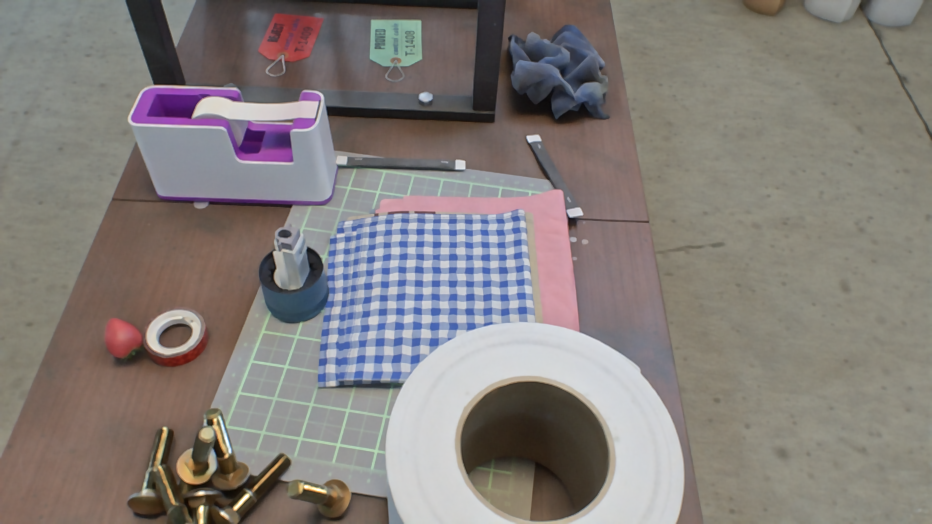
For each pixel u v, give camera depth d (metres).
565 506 0.486
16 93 1.829
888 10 2.119
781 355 1.445
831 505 1.264
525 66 0.697
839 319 1.504
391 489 0.377
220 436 0.458
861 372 1.429
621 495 0.380
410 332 0.539
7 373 1.358
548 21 0.821
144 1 0.623
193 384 0.530
